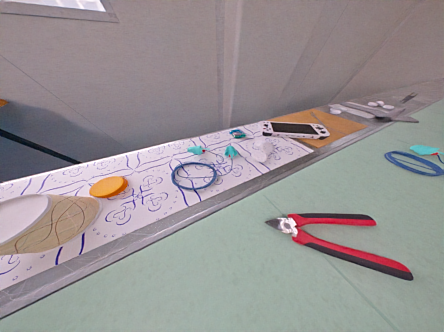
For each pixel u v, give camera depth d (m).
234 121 1.218
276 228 0.150
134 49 0.616
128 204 0.180
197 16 0.617
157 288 0.118
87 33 0.517
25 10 0.423
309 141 0.313
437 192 0.205
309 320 0.105
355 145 0.306
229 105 1.042
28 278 0.123
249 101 1.077
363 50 1.426
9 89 0.548
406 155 0.275
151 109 0.904
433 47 1.244
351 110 0.494
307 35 0.804
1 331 0.099
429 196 0.199
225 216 0.170
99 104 0.740
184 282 0.121
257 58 0.783
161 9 0.550
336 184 0.214
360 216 0.160
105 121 0.833
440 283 0.124
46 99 0.624
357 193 0.201
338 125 0.385
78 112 0.727
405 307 0.111
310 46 1.060
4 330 0.099
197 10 0.601
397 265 0.123
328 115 0.444
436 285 0.122
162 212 0.172
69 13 0.462
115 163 0.243
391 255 0.140
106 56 0.594
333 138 0.326
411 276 0.118
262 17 0.617
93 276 0.123
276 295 0.116
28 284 0.120
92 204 0.169
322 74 1.460
